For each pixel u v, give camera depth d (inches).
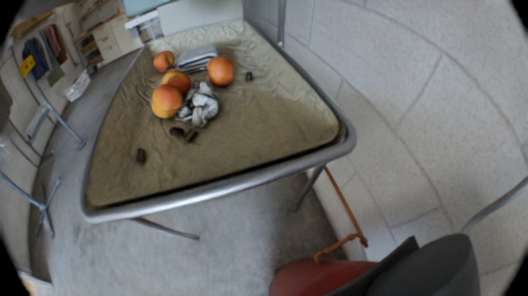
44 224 17.74
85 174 7.64
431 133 8.51
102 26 63.65
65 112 55.09
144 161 12.78
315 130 12.41
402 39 8.31
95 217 6.08
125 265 21.42
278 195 33.24
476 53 3.30
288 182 34.93
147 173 12.03
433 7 4.61
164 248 25.51
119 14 64.79
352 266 8.37
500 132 2.91
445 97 6.69
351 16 11.85
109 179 9.47
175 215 29.91
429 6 4.84
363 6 10.02
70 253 17.41
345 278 7.48
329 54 17.36
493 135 3.48
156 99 13.09
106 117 11.44
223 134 14.67
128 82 15.76
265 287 22.53
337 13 13.26
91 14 58.30
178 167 12.53
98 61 82.94
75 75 66.30
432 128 8.34
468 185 5.57
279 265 25.05
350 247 23.09
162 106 13.45
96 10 59.00
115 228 26.02
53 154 36.45
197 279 22.66
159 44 23.87
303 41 21.40
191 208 31.08
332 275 8.11
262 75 19.51
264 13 30.40
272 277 23.69
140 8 6.09
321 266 11.35
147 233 26.83
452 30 4.24
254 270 24.47
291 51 25.85
